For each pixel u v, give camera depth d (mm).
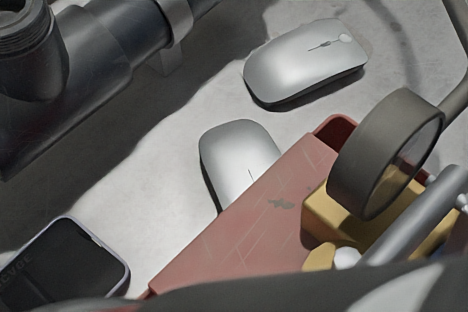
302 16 702
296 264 423
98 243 570
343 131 496
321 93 654
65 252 567
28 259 566
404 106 343
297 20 700
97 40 554
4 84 513
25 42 487
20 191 612
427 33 686
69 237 573
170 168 619
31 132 535
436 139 379
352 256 348
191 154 625
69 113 551
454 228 365
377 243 345
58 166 623
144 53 588
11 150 529
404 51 676
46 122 540
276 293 106
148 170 618
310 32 663
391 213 405
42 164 625
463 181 360
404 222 348
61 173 620
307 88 637
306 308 96
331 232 406
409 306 82
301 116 642
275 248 429
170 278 421
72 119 557
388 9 703
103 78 560
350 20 698
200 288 125
